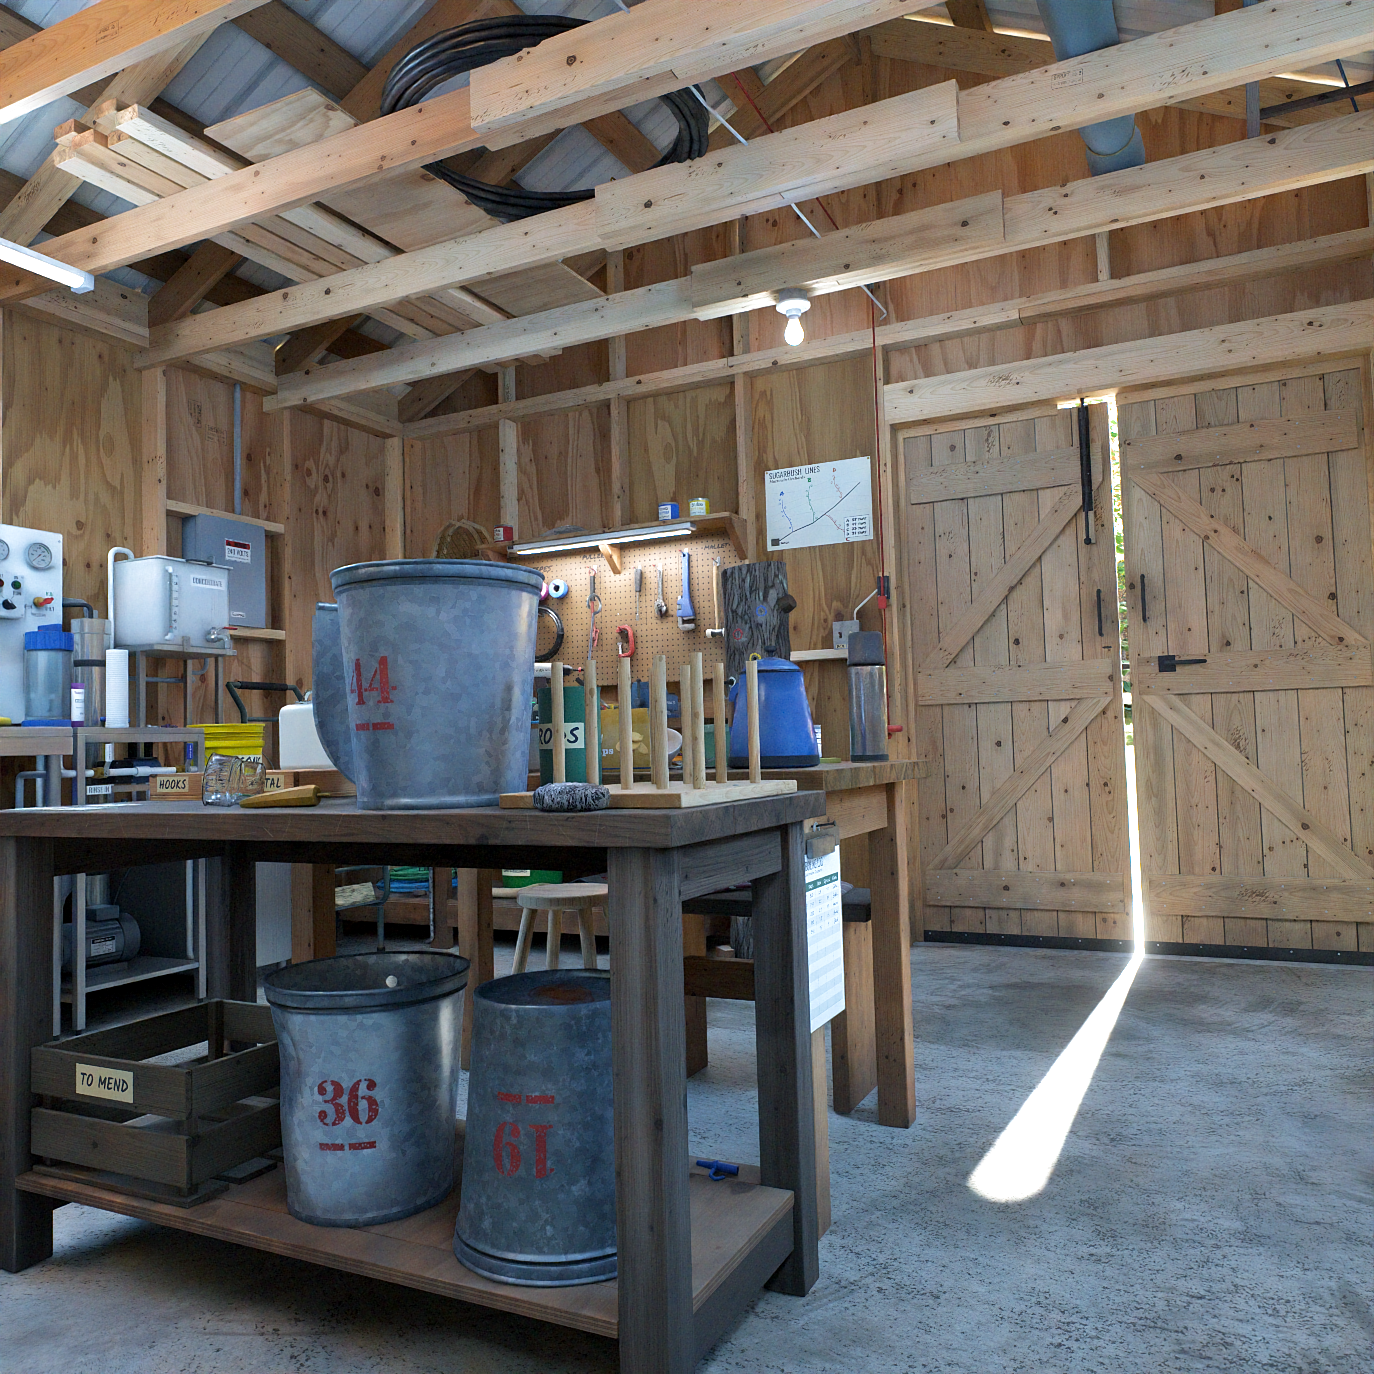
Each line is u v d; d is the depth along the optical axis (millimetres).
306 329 4672
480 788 1442
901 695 4248
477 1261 1341
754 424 4645
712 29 2340
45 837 1776
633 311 3899
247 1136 1657
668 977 1230
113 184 3099
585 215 3260
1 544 3505
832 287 3607
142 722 3764
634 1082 1218
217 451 4498
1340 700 3656
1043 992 3368
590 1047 1353
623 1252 1217
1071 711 4022
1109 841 3965
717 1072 2639
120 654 3429
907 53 4333
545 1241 1313
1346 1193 1851
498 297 3944
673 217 3101
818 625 4484
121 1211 1591
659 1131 1202
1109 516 4004
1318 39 2408
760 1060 1596
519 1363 1408
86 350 3994
